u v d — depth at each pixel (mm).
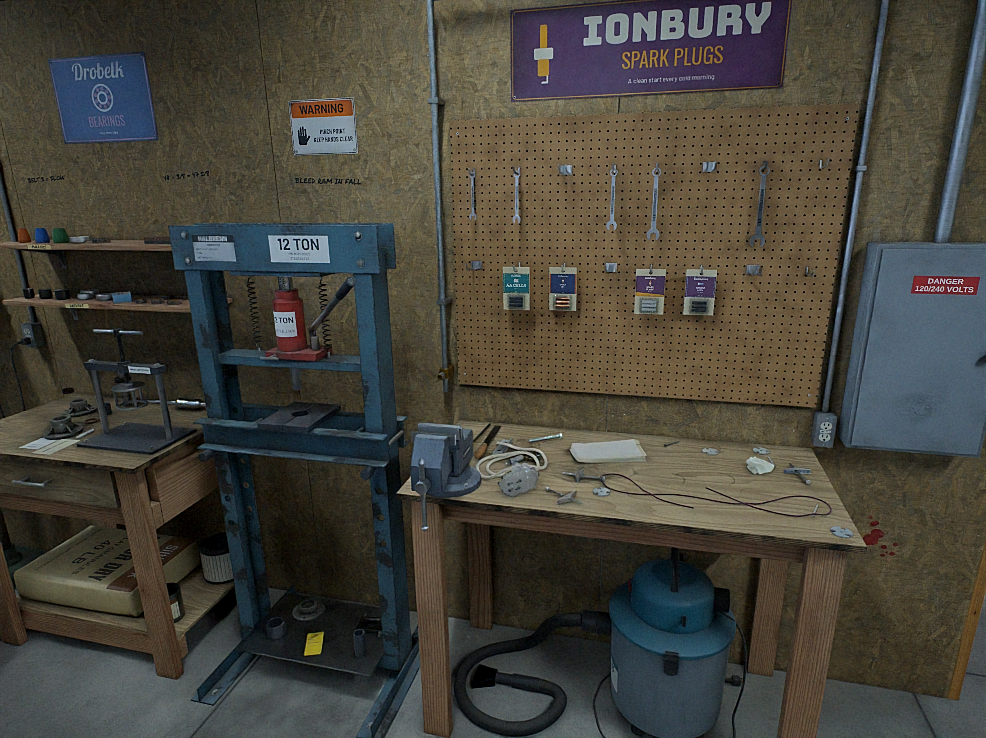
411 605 2640
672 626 1865
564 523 1741
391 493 2074
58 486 2154
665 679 1857
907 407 1828
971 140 1691
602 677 2276
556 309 2063
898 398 1827
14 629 2454
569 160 1947
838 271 1864
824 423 1952
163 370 2139
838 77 1726
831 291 1865
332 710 2150
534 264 2069
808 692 1657
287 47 2093
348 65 2059
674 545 1676
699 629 1876
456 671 2278
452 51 1964
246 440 2113
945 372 1776
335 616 2434
